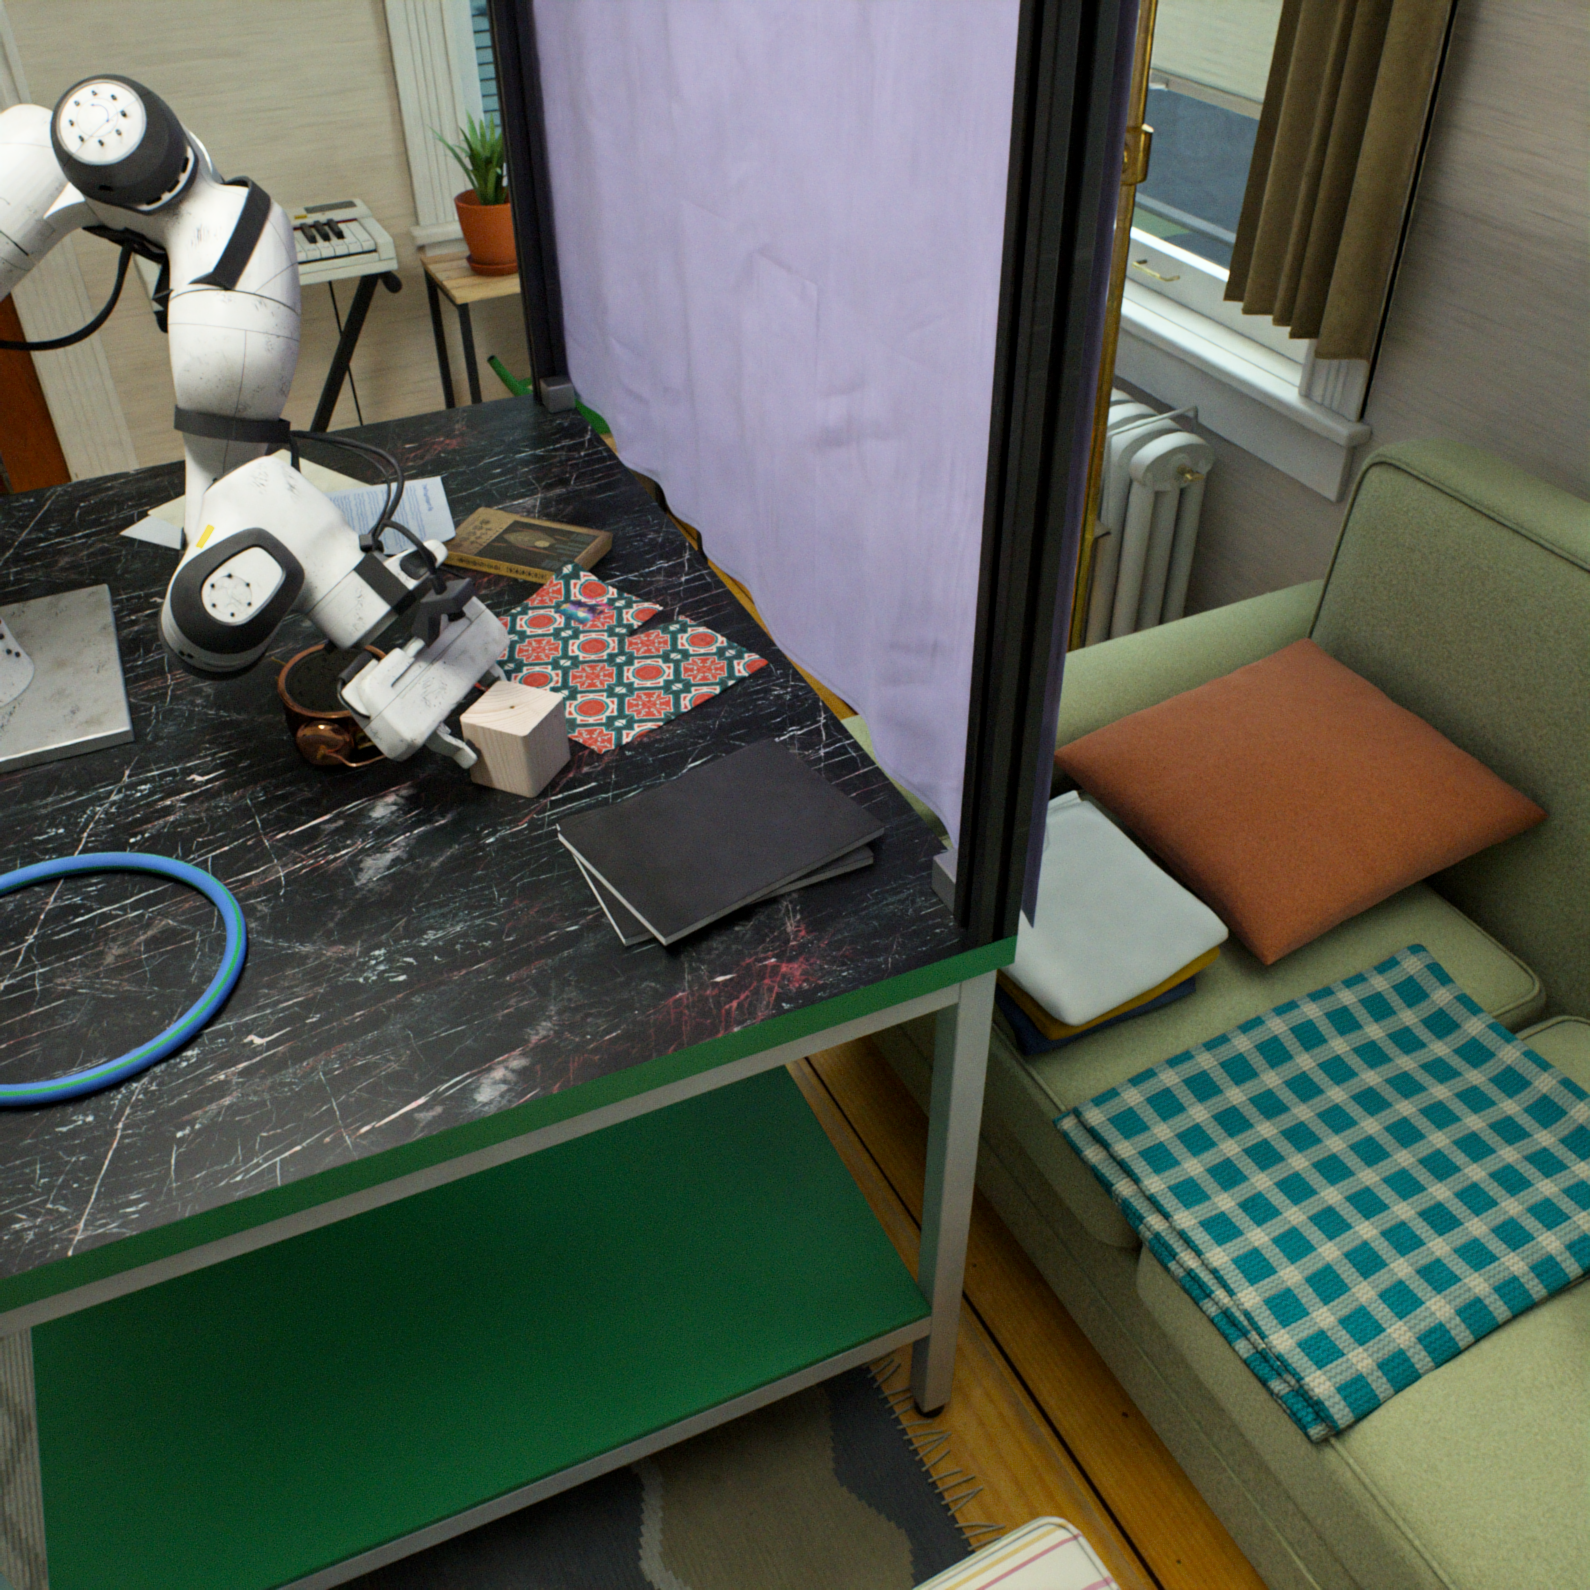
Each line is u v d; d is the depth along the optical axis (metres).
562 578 1.629
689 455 1.693
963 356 1.057
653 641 1.546
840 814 1.290
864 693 1.414
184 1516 1.345
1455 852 1.599
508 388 2.892
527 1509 1.576
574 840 1.266
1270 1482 1.343
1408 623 1.759
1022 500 0.940
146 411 2.806
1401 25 1.722
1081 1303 1.607
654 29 1.427
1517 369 1.823
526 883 1.251
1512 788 1.637
